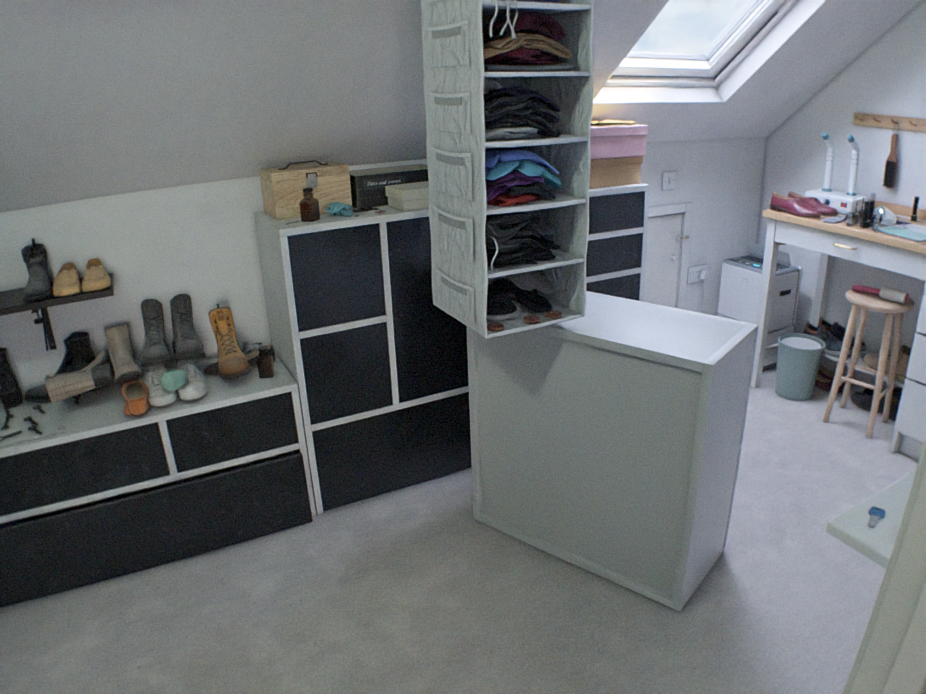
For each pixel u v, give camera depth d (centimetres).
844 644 164.7
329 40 176.6
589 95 157.1
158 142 190.9
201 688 161.8
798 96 298.2
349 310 214.4
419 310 226.2
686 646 170.0
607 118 266.4
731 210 337.5
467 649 173.8
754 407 295.5
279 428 216.2
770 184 338.3
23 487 183.0
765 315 299.7
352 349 219.3
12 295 192.7
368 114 214.5
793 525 214.7
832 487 233.4
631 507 184.4
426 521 228.1
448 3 148.3
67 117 166.8
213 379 219.6
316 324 210.8
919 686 51.0
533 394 195.8
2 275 197.3
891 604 54.2
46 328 208.6
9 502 182.2
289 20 164.6
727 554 203.8
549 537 209.7
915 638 51.1
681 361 158.8
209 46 163.2
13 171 177.1
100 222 206.9
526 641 175.5
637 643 172.4
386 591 196.0
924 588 49.8
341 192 218.1
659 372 165.7
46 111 161.6
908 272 231.8
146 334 213.0
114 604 190.4
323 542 218.7
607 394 178.4
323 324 211.8
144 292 220.7
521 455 206.8
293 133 210.5
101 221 207.0
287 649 174.9
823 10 232.8
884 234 239.3
